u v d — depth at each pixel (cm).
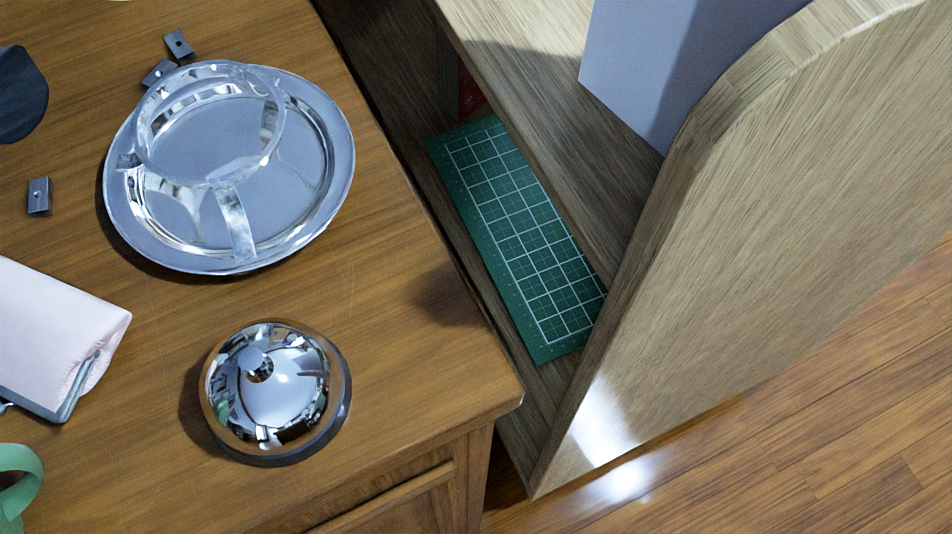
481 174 86.6
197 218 48.9
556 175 46.7
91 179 50.8
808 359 126.2
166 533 41.3
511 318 79.4
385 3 97.6
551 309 79.7
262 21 56.8
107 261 48.3
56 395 42.5
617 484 117.2
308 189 49.9
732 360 80.4
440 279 48.0
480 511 82.3
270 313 46.9
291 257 48.5
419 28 95.9
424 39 95.1
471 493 68.4
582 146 47.6
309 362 41.0
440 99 89.3
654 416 89.9
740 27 36.1
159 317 46.7
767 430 121.1
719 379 88.8
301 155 51.0
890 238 63.2
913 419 122.0
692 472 118.1
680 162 31.1
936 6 27.3
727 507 116.0
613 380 59.0
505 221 84.1
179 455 43.2
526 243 82.9
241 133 51.7
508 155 87.8
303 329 42.7
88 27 56.4
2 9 57.2
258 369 38.7
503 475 117.6
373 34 95.4
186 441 43.5
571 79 49.8
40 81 54.0
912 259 80.3
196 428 43.8
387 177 51.2
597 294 80.5
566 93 49.3
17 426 43.7
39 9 57.2
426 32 95.6
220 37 56.1
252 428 39.9
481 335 46.4
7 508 39.4
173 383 44.9
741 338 70.7
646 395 73.3
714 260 42.7
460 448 50.2
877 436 120.8
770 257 48.4
